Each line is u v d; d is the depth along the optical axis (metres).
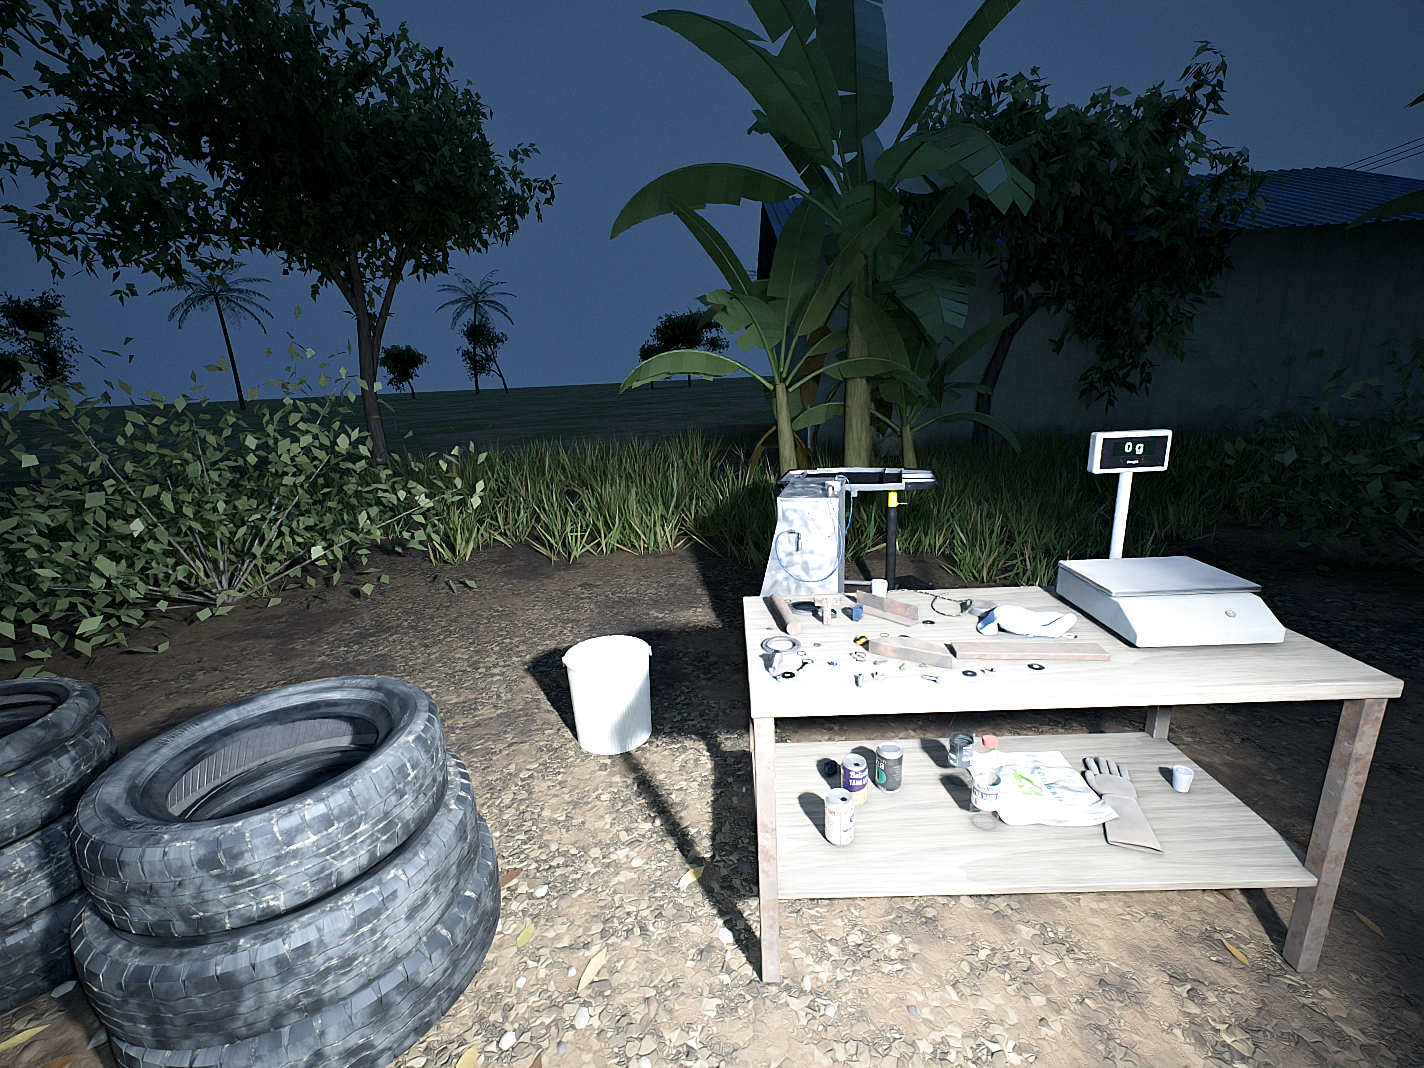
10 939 1.355
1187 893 1.542
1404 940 1.398
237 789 1.503
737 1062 1.212
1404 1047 1.187
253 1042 1.100
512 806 1.972
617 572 4.285
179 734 1.373
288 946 1.080
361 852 1.185
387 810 1.223
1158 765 1.646
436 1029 1.301
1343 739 1.209
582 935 1.504
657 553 4.697
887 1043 1.233
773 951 1.338
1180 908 1.502
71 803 1.462
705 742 2.264
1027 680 1.197
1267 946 1.398
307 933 1.097
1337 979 1.319
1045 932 1.455
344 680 1.580
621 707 2.177
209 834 1.055
